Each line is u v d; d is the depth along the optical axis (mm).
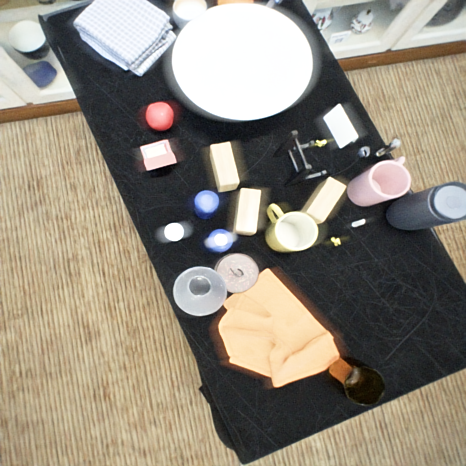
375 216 669
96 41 671
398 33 1311
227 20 610
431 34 1366
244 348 622
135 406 1306
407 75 1523
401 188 596
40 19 733
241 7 610
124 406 1306
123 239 1398
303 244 597
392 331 638
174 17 692
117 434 1291
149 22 649
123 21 647
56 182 1428
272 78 595
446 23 1378
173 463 1280
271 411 612
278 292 643
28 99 1354
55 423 1293
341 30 1383
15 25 1259
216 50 601
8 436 1284
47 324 1345
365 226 666
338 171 681
